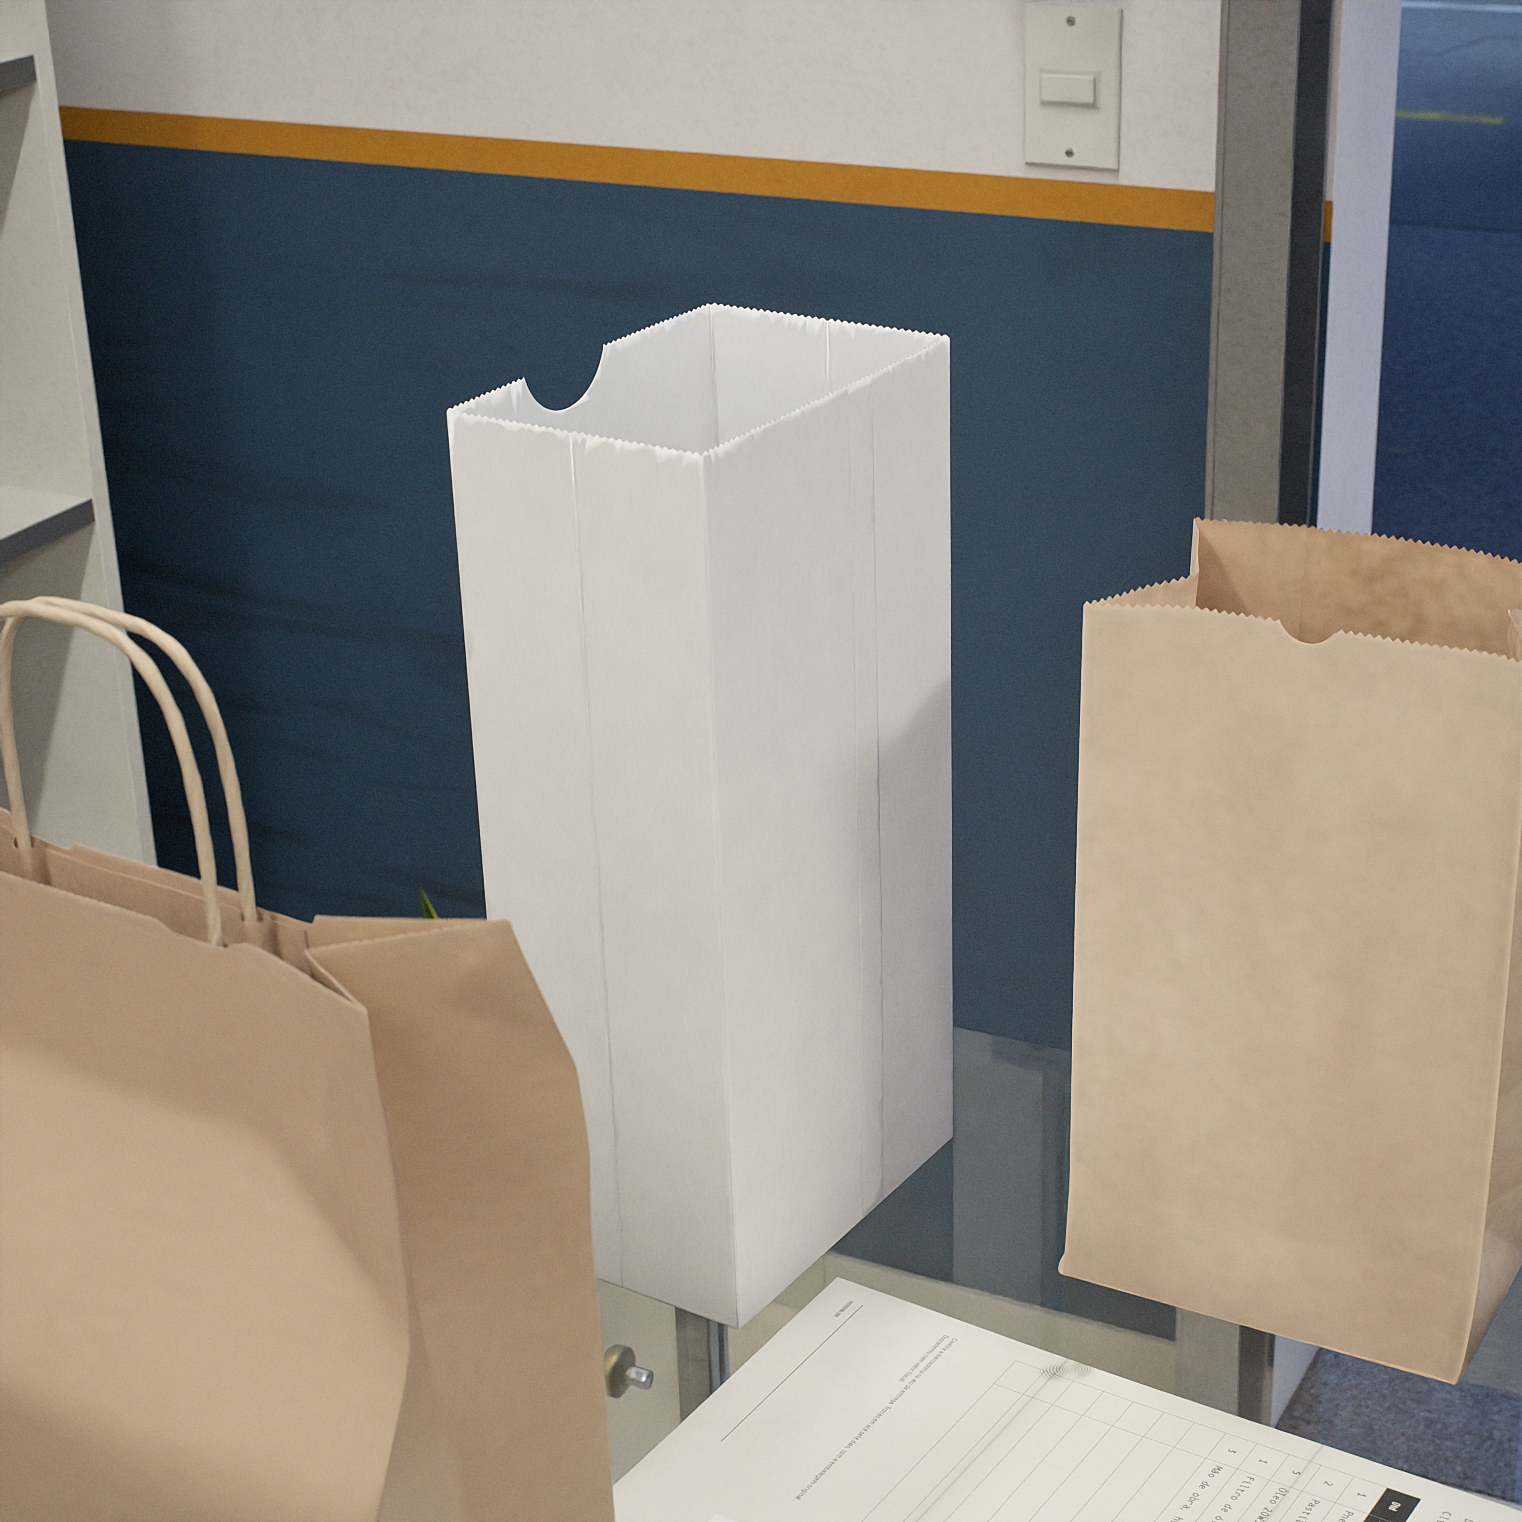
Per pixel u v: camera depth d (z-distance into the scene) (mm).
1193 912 981
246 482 2574
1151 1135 1024
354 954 696
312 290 2456
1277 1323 1026
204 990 709
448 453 2453
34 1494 751
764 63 2170
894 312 2198
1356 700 919
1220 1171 1016
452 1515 741
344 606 2574
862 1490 952
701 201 2241
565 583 956
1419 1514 931
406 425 2463
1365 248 2096
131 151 2492
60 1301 739
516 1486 757
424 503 2486
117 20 2445
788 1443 978
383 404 2466
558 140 2282
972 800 2335
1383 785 926
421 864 2650
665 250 2274
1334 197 2002
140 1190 734
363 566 2546
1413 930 941
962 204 2137
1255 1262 1023
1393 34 2071
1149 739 959
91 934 727
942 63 2101
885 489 1006
